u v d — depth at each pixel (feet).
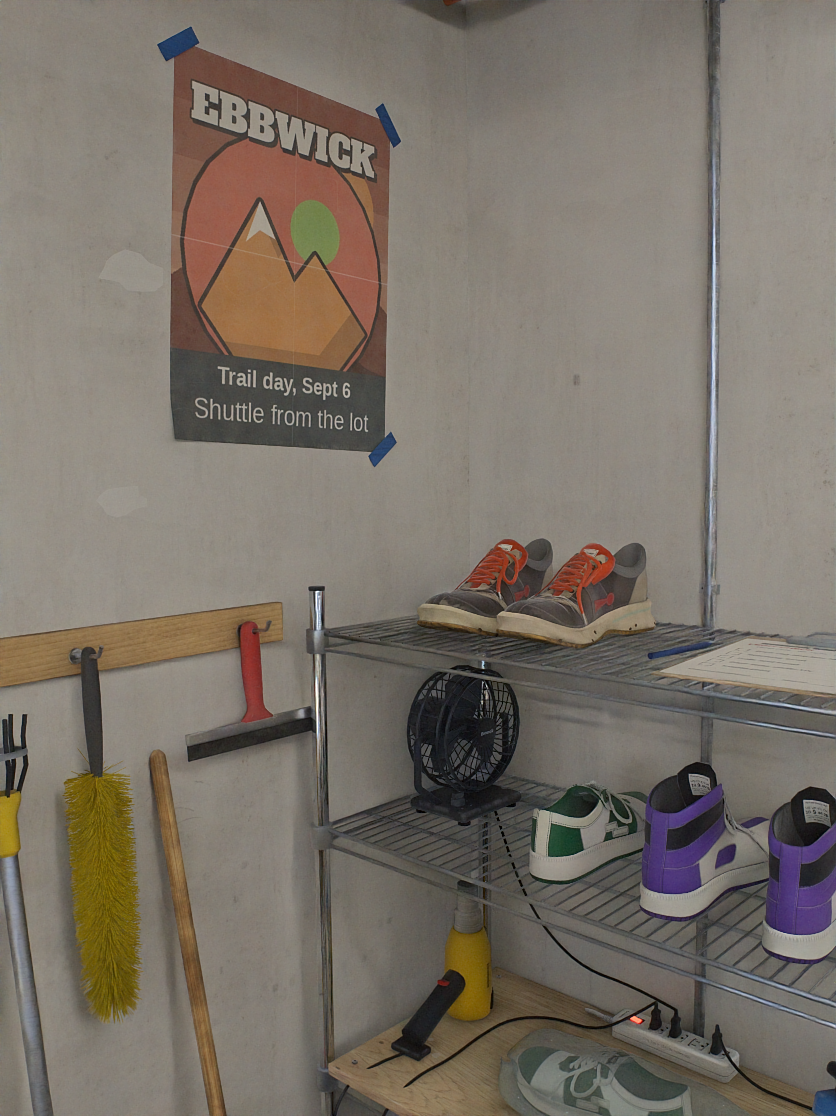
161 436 4.612
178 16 4.540
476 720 5.328
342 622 5.509
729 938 5.237
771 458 4.901
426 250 5.834
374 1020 5.868
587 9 5.403
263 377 5.013
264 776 5.166
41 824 4.277
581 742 5.797
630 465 5.444
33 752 4.235
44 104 4.104
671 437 5.264
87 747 4.226
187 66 4.588
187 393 4.693
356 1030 5.762
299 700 5.312
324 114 5.204
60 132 4.163
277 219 5.023
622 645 4.584
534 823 4.427
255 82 4.872
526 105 5.727
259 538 5.060
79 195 4.245
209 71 4.677
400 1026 5.565
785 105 4.712
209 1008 4.982
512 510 6.017
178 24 4.543
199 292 4.711
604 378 5.515
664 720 5.415
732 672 3.843
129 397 4.480
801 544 4.830
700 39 4.976
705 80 4.976
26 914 4.245
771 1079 5.003
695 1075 5.056
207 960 4.959
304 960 5.436
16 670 4.107
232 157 4.802
